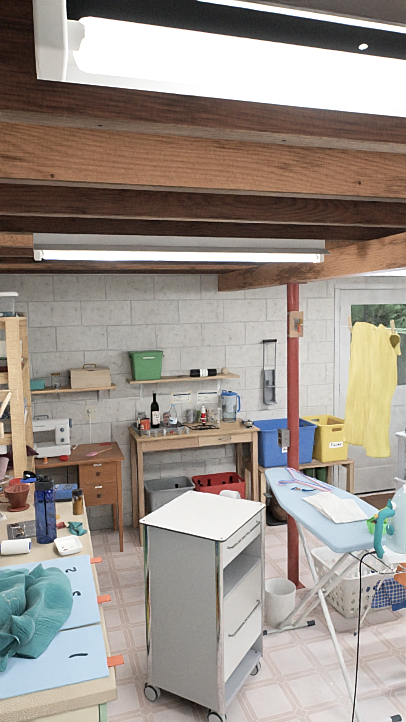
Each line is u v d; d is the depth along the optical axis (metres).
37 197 1.548
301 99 0.578
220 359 4.487
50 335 4.066
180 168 1.257
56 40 0.402
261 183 1.319
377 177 1.411
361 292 4.820
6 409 2.687
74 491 2.334
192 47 0.438
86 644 1.423
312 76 0.476
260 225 2.184
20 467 2.660
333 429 4.661
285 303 4.610
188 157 1.260
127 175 1.223
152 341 4.302
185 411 4.442
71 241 1.961
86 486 3.785
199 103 0.851
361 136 0.940
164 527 2.249
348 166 1.384
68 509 2.415
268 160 1.318
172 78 0.467
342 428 4.414
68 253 1.972
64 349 4.108
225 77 0.467
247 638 2.411
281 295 4.592
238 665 2.475
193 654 2.258
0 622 1.459
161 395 4.373
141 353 4.066
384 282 4.877
